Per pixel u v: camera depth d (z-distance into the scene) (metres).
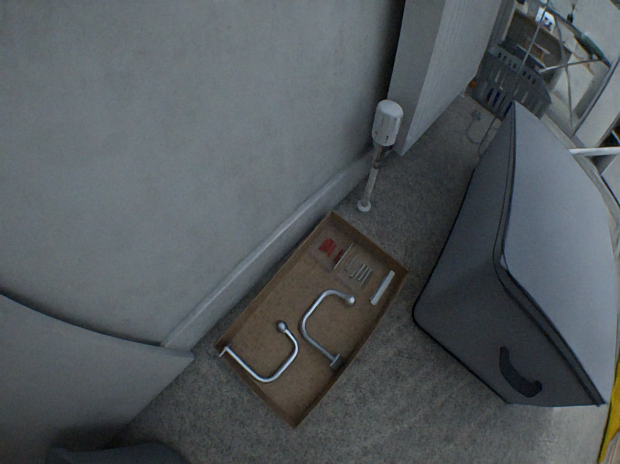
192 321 0.348
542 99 0.520
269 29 0.161
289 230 0.436
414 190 0.575
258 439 0.330
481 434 0.289
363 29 0.241
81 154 0.101
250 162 0.269
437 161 0.628
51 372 0.102
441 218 0.536
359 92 0.344
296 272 0.481
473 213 0.374
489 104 0.794
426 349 0.400
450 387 0.356
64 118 0.075
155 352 0.276
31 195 0.072
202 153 0.205
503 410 0.303
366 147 0.513
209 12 0.113
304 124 0.300
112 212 0.152
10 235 0.060
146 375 0.278
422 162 0.623
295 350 0.399
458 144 0.673
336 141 0.395
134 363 0.236
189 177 0.209
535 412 0.270
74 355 0.132
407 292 0.457
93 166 0.115
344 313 0.441
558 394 0.152
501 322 0.214
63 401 0.123
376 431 0.333
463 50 0.333
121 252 0.181
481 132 0.723
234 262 0.381
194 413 0.345
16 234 0.066
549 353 0.154
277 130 0.269
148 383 0.297
